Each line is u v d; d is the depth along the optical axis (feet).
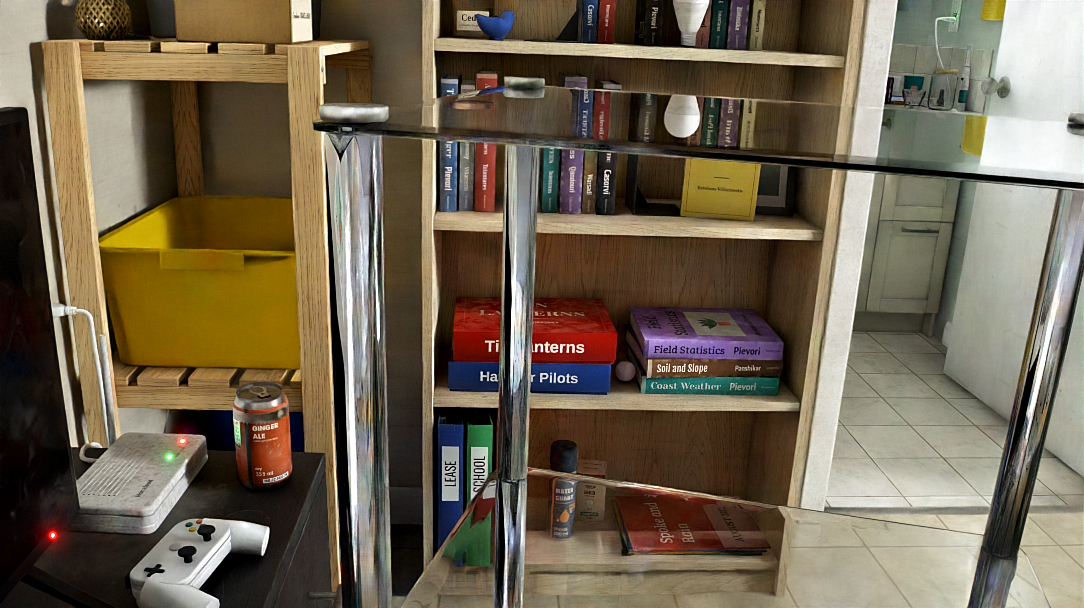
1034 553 6.228
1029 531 6.517
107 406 3.622
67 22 4.045
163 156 5.336
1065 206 1.768
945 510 6.775
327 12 5.325
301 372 4.201
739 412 6.157
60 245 4.057
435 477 5.524
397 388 6.080
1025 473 1.928
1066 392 7.536
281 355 4.362
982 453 7.771
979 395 8.869
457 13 4.925
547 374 5.200
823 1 4.981
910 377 9.502
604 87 4.889
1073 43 7.451
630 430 6.157
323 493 3.831
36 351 2.713
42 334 2.749
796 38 5.414
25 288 2.638
